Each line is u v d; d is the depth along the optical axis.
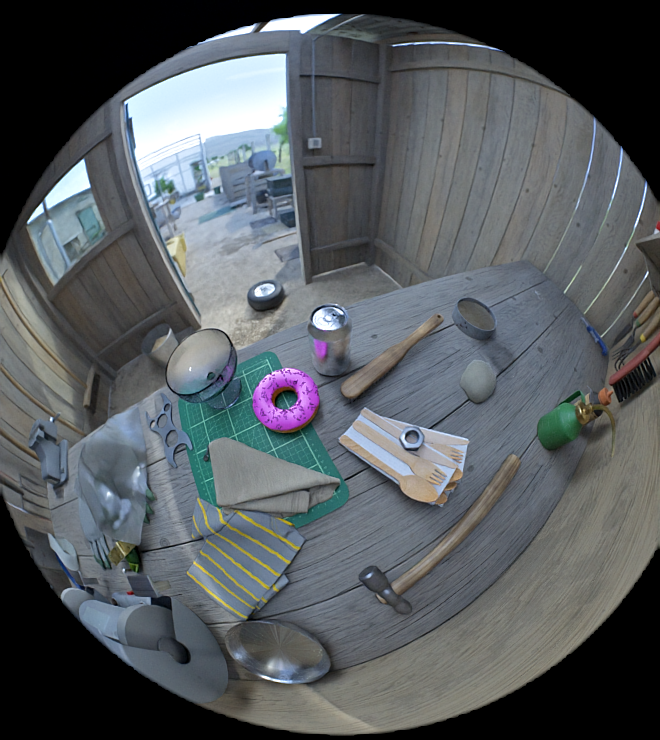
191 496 0.266
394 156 1.073
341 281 1.925
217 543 0.222
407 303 0.488
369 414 0.328
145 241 0.847
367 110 0.771
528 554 0.189
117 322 1.119
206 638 0.099
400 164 1.088
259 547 0.231
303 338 0.428
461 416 0.345
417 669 0.077
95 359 1.087
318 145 0.905
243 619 0.153
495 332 0.453
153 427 0.320
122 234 0.708
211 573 0.196
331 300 1.781
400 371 0.391
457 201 0.941
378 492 0.286
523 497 0.260
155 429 0.313
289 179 2.378
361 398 0.363
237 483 0.267
